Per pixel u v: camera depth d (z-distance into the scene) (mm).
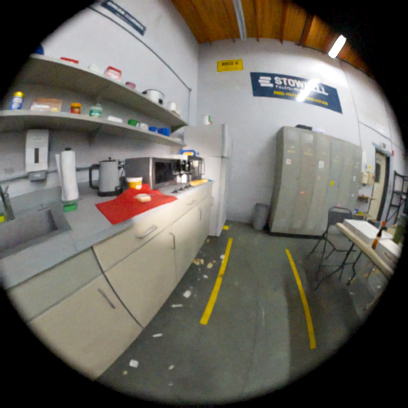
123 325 299
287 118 1602
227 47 1531
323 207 1288
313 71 949
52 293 101
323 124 1282
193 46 1540
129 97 682
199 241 1326
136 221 420
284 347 225
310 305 463
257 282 925
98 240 269
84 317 157
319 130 1275
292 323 389
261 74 1521
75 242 200
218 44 1566
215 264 1248
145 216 466
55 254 140
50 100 216
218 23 949
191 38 1364
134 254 433
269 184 2015
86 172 646
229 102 1956
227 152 1606
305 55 842
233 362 234
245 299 756
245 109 1880
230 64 1680
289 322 410
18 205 189
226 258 1342
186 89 1724
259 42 1189
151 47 745
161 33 723
